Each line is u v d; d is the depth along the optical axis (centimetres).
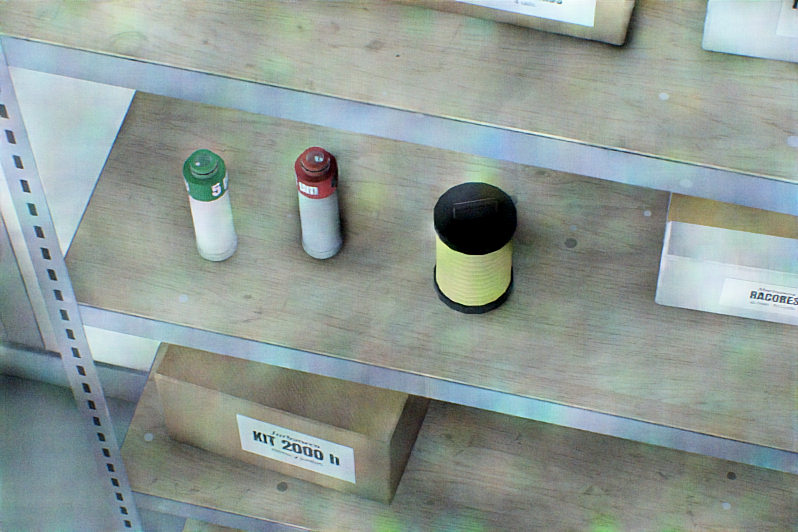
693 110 154.8
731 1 152.8
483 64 157.8
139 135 208.1
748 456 187.4
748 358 190.9
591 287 196.0
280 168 205.3
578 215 201.3
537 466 232.0
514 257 198.3
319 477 228.9
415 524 227.6
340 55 158.5
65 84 234.2
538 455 232.9
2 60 162.8
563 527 227.3
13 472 291.4
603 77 156.9
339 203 202.5
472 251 184.8
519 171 204.8
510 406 190.8
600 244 199.1
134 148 207.0
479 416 236.2
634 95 155.8
